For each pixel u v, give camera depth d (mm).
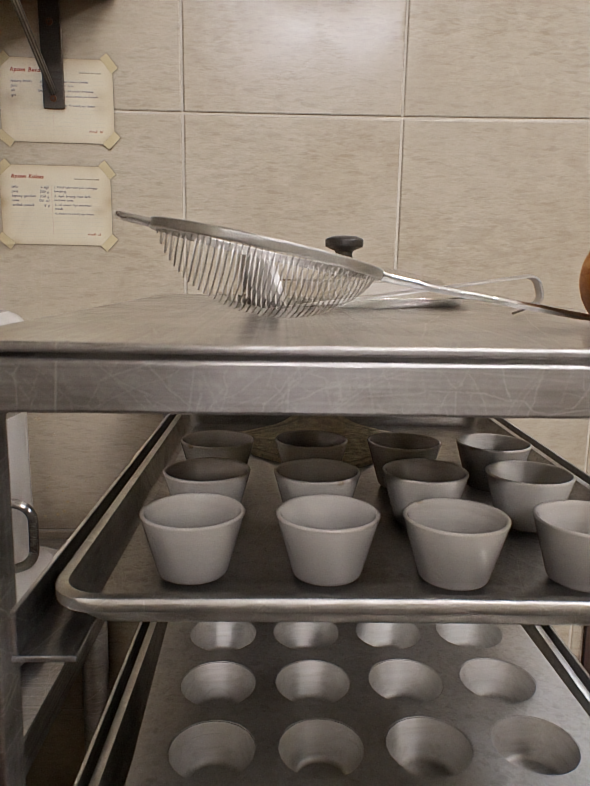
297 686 577
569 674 588
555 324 457
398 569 445
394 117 934
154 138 932
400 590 416
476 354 306
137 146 933
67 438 1006
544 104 933
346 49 916
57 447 1008
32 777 1106
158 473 626
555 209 958
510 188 952
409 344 316
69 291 967
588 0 911
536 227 962
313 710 517
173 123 928
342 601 360
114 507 492
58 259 958
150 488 587
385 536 500
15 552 827
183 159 939
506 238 964
